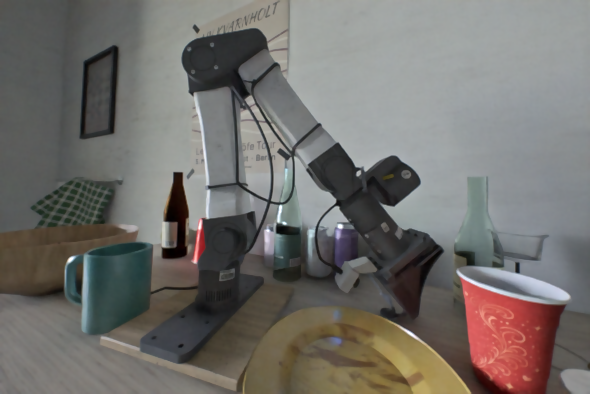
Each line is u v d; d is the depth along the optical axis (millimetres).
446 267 411
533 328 168
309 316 273
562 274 344
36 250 299
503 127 382
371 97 483
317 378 193
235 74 320
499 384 183
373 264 311
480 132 396
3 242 381
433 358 206
